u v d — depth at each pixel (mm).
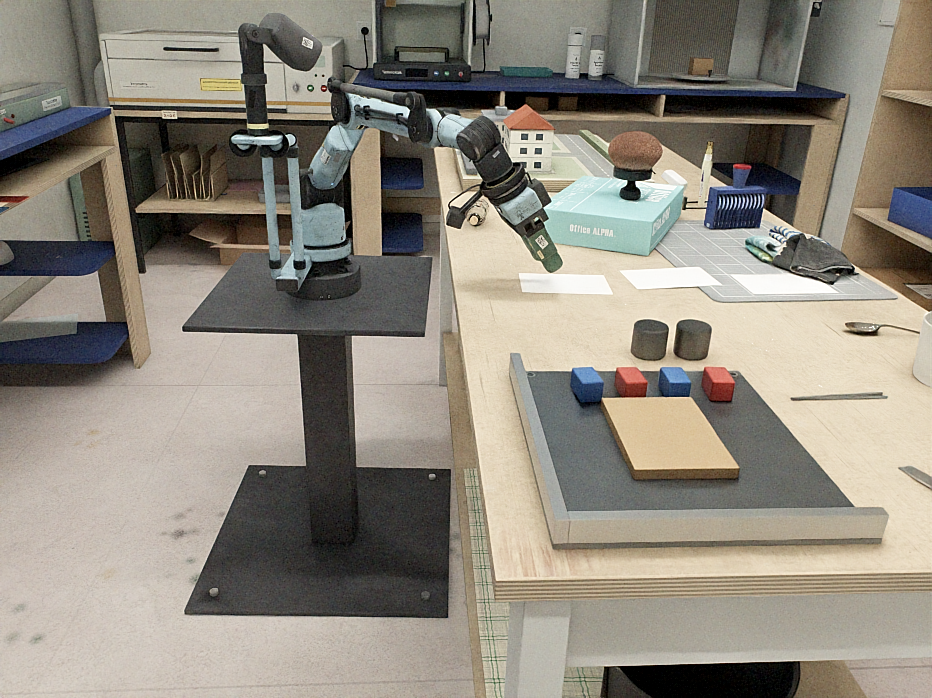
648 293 1201
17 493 2026
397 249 3593
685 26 3702
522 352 991
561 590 615
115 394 2523
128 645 1575
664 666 1154
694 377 927
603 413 841
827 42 3621
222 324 1449
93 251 2509
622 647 692
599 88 3324
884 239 2839
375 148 3369
